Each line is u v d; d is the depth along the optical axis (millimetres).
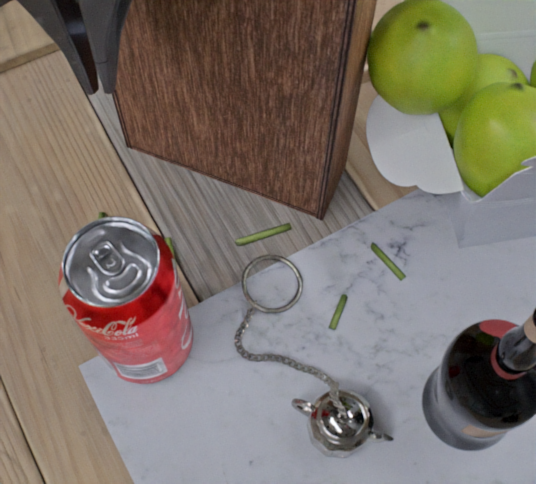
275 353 450
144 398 435
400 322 461
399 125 432
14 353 449
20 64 559
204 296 470
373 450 423
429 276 476
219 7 348
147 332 357
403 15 375
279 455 421
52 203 500
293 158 443
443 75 371
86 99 543
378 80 389
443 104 390
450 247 486
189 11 360
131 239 351
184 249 485
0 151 520
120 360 386
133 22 387
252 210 500
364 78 545
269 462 419
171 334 384
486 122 373
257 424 429
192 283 475
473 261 482
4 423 428
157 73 422
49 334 455
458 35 367
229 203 502
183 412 432
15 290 469
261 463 419
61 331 457
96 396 435
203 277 476
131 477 415
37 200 501
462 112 396
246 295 460
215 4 348
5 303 465
